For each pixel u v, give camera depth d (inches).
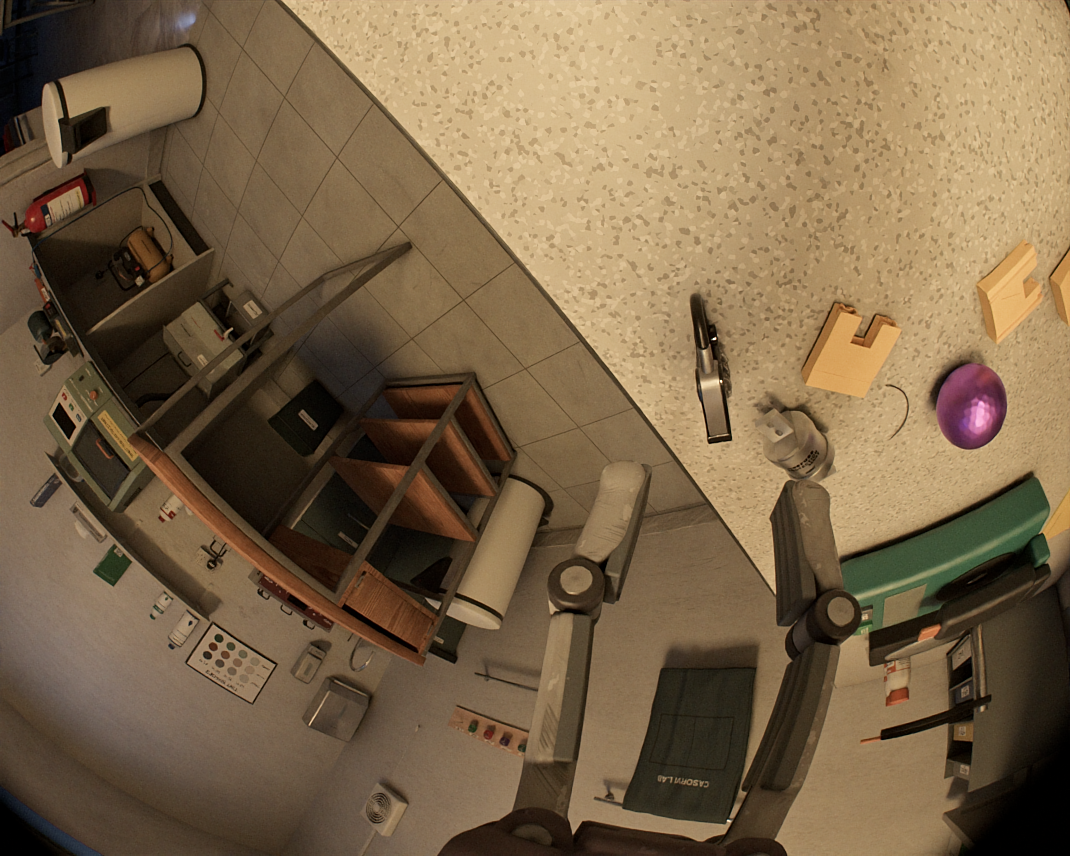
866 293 4.73
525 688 47.15
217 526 22.92
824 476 5.70
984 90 2.01
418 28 4.90
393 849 23.89
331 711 53.28
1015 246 2.76
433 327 56.47
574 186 5.72
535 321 49.73
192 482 22.13
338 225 51.69
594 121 5.04
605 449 59.02
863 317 4.94
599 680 43.99
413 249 49.74
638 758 29.00
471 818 28.49
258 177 51.64
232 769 32.01
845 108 3.50
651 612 49.43
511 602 70.29
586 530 3.21
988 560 4.15
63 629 25.15
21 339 39.75
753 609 38.43
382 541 68.05
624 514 3.25
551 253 6.51
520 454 66.97
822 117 3.74
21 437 34.69
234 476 70.71
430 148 6.10
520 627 62.99
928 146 3.09
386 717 56.61
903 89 2.88
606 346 7.18
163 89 37.03
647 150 5.02
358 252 53.27
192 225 65.38
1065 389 2.64
